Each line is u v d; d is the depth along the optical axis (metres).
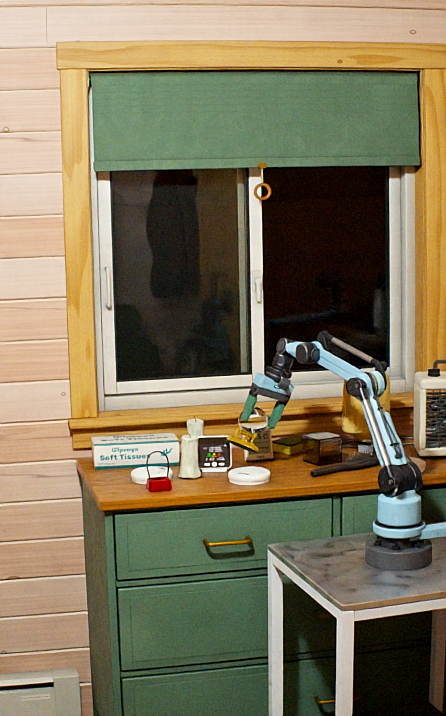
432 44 3.734
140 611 3.340
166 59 3.578
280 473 3.500
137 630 3.347
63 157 3.566
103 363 3.778
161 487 3.337
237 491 3.327
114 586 3.319
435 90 3.761
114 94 3.582
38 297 3.633
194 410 3.785
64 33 3.523
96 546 3.479
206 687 3.416
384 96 3.748
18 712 3.754
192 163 3.652
